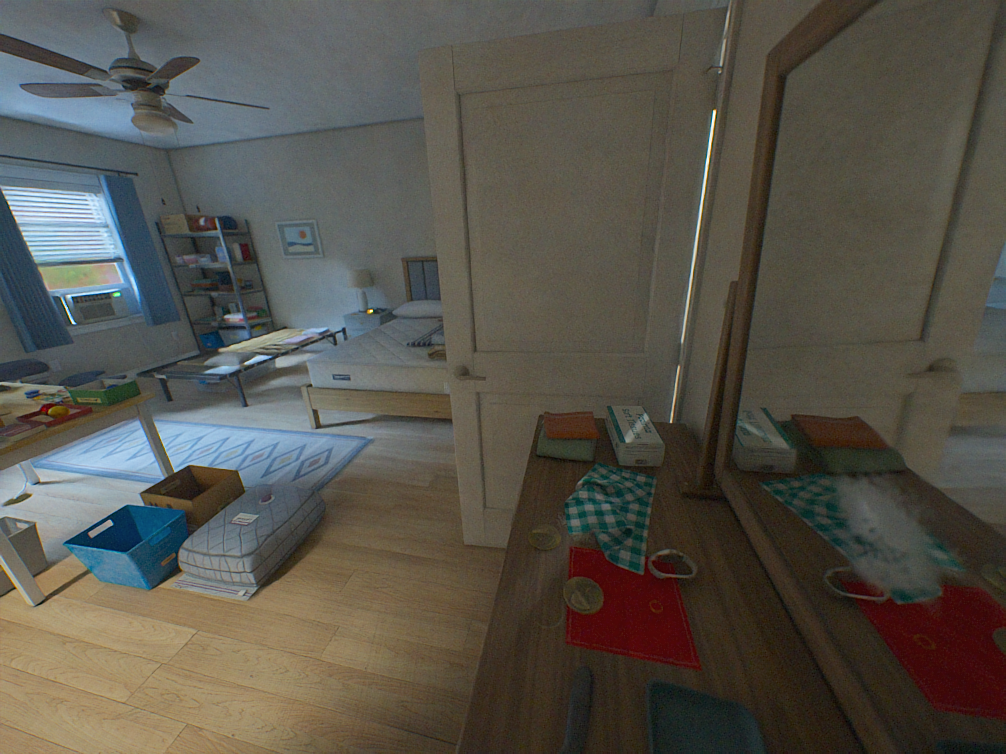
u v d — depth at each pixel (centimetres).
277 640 143.0
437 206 128.7
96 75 197.8
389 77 297.8
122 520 182.3
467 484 169.4
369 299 488.7
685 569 67.9
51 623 153.5
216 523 176.6
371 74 291.1
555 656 54.8
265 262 503.9
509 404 151.6
